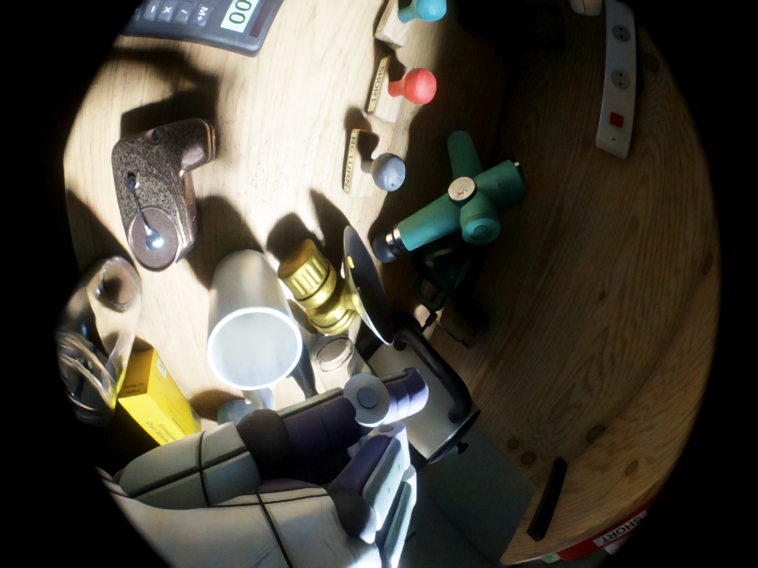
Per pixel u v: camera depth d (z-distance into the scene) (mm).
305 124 173
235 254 173
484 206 199
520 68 287
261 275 162
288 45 125
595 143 214
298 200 204
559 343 299
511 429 367
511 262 375
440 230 239
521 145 328
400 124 233
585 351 257
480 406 436
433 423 272
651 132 122
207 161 111
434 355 271
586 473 172
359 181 214
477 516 545
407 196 293
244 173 159
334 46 147
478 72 259
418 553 509
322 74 157
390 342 225
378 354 352
